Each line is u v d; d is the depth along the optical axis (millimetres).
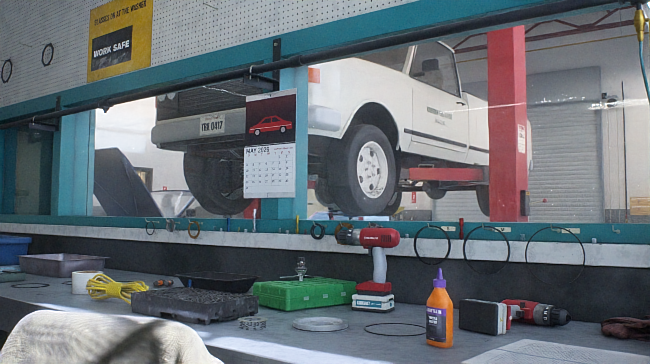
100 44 3202
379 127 5157
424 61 5351
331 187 4576
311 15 2258
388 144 4955
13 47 3920
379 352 1213
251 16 2466
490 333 1380
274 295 1758
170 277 2620
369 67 4734
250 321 1438
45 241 3425
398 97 5080
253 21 2457
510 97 5276
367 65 4717
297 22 2302
